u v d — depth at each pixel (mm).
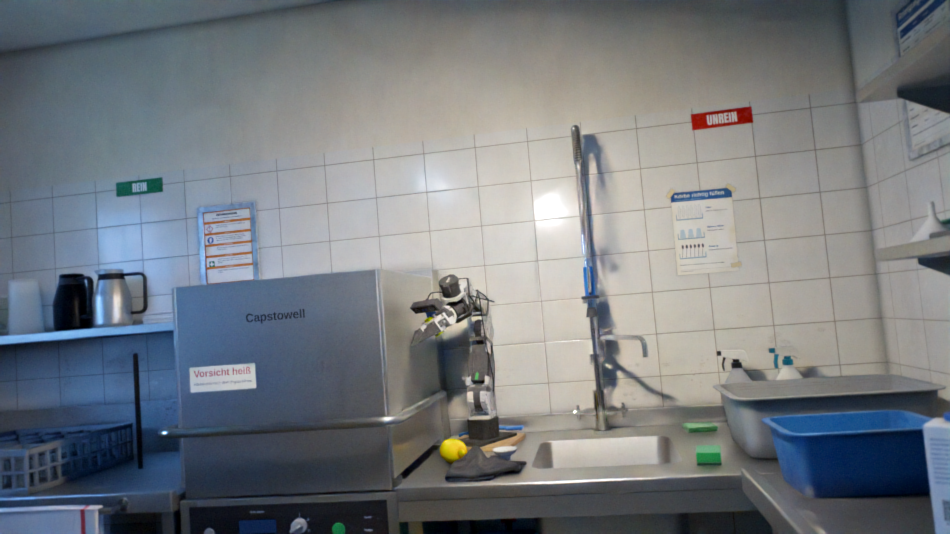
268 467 1935
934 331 2008
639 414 2462
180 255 2797
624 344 2497
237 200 2770
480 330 2375
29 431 2678
